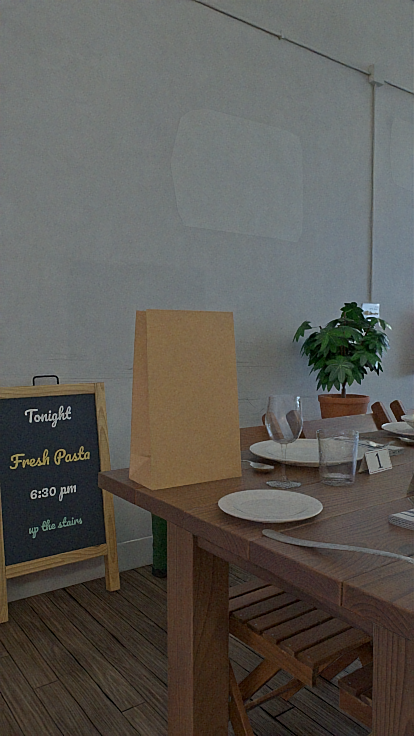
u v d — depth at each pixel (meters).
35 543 2.143
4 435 2.122
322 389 3.225
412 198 3.645
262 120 2.879
